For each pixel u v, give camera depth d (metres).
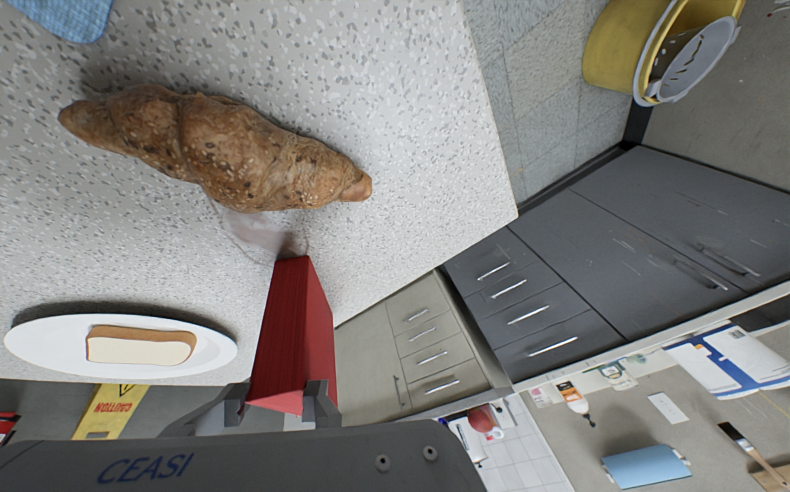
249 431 1.934
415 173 0.173
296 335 0.151
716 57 0.610
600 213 1.003
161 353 0.262
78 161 0.116
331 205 0.177
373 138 0.146
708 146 0.815
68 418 1.223
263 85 0.112
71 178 0.121
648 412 0.936
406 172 0.171
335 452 0.081
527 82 0.807
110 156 0.118
